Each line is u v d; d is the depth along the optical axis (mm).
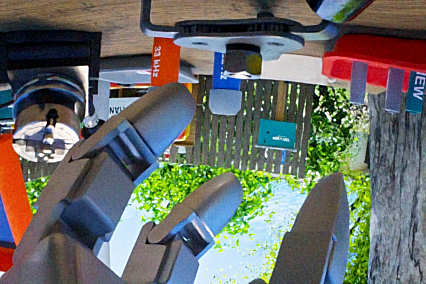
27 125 255
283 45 153
